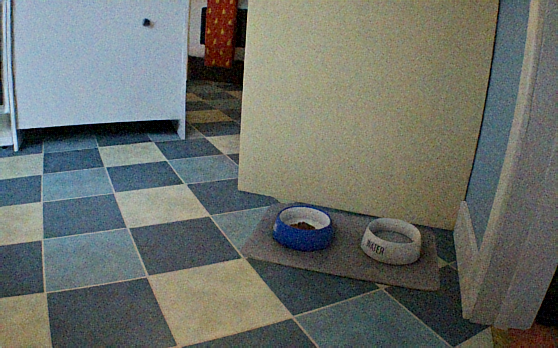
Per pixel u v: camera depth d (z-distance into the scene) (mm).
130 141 1526
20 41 1245
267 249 920
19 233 876
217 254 890
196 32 2602
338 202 1118
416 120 989
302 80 1042
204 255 882
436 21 899
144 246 891
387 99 995
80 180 1176
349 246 952
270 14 1011
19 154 1330
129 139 1546
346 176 1089
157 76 1474
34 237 870
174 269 825
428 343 663
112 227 951
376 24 944
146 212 1034
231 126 1787
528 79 564
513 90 690
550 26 520
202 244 921
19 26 1225
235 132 1711
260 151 1138
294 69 1039
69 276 760
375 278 839
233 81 2691
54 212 986
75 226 936
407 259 888
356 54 982
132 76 1441
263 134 1120
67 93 1373
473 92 925
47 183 1137
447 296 789
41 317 641
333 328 698
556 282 704
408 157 1024
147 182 1201
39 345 580
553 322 678
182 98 1525
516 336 668
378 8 931
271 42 1033
